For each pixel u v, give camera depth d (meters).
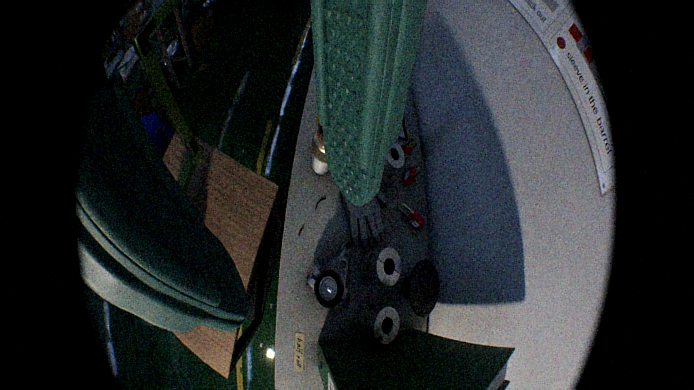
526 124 0.212
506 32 0.219
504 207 0.274
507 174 0.271
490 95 0.314
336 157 0.069
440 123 0.525
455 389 0.130
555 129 0.134
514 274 0.223
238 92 1.382
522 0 0.126
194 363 0.711
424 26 0.613
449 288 0.407
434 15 0.532
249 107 1.386
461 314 0.344
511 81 0.239
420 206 0.531
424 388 0.155
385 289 0.426
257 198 0.518
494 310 0.252
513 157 0.254
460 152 0.430
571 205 0.100
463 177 0.414
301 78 1.649
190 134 0.340
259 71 1.514
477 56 0.343
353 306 0.391
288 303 0.347
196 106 1.194
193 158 0.387
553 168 0.146
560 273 0.109
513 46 0.209
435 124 0.550
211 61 1.352
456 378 0.151
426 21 0.594
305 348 0.331
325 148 0.076
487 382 0.110
